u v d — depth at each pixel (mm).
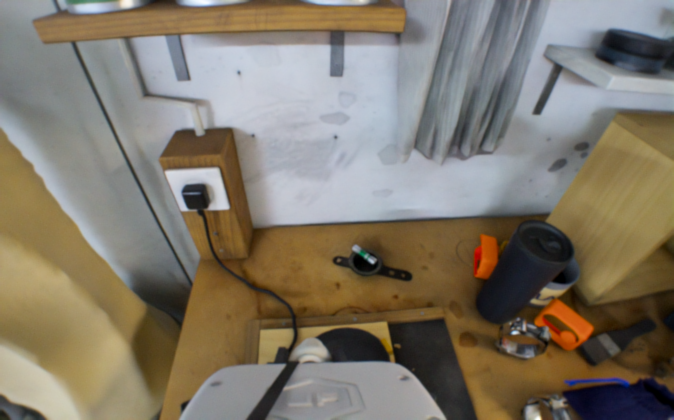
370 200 667
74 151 510
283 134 537
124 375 519
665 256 623
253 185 608
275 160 573
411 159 600
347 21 246
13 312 335
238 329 499
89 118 472
